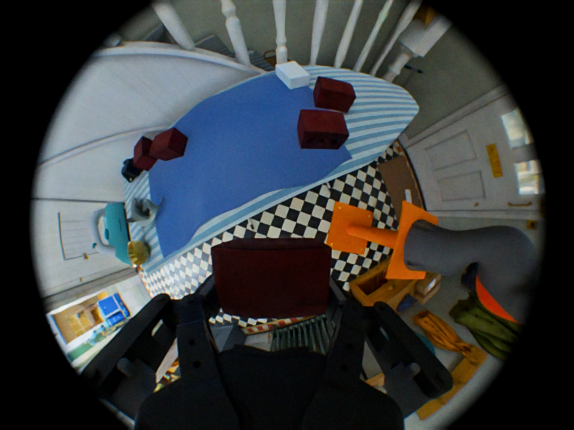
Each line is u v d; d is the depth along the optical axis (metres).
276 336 1.009
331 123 0.151
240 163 0.207
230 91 0.193
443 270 0.209
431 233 0.278
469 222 0.491
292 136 0.203
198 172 0.207
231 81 0.196
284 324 1.160
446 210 0.764
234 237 1.101
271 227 1.095
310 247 0.073
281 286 0.069
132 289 1.180
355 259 1.112
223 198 0.209
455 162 0.491
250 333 1.174
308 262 0.070
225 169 0.207
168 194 0.209
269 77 0.190
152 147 0.151
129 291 1.188
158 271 1.137
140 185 0.208
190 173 0.207
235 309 0.068
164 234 0.215
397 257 0.380
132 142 0.156
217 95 0.194
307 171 0.207
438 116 0.424
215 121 0.200
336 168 0.207
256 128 0.202
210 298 0.058
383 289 0.782
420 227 0.344
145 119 0.138
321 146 0.194
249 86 0.193
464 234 0.154
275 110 0.199
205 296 0.056
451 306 0.357
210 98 0.194
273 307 0.069
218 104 0.196
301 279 0.070
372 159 0.208
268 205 0.215
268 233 1.099
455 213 0.645
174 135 0.158
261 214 1.089
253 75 0.203
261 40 0.324
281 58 0.173
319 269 0.070
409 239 0.355
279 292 0.069
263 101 0.197
